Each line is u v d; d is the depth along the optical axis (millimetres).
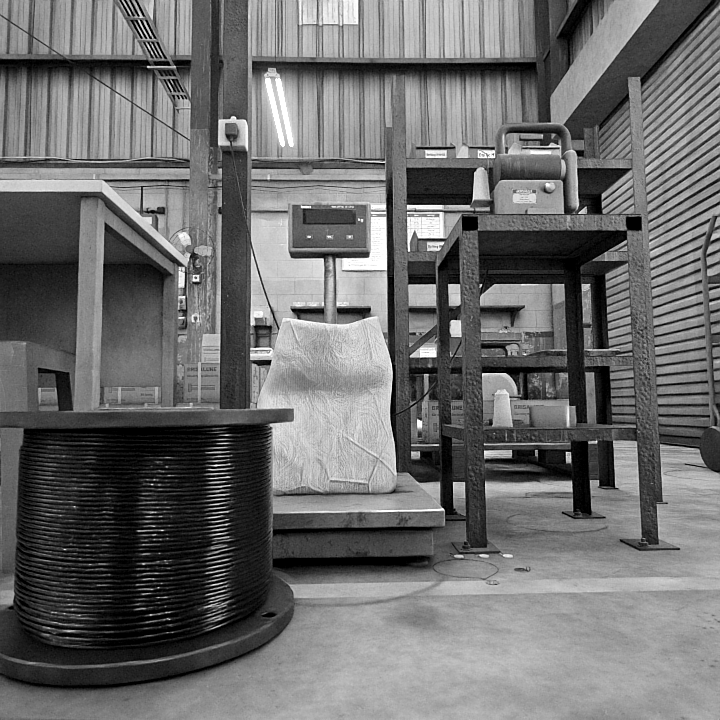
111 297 1644
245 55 1816
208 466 701
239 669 652
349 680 623
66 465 665
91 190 1105
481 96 6966
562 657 675
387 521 1041
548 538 1277
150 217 1605
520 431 1205
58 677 612
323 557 1052
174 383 1626
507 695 588
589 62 4585
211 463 706
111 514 656
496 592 911
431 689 602
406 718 546
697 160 3818
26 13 6861
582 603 857
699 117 3769
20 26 6847
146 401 2481
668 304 4170
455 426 1397
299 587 947
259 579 767
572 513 1542
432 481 2265
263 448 789
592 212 2126
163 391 1614
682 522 1434
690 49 3860
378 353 1260
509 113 6945
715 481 2180
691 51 3858
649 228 4393
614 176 1936
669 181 4122
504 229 1238
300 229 1686
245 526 743
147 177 6544
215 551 706
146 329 1639
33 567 676
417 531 1061
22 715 559
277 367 1234
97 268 1122
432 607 847
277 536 1052
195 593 680
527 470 2613
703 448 2541
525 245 1479
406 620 797
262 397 1250
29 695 598
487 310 6523
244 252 1763
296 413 1254
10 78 6827
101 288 1140
